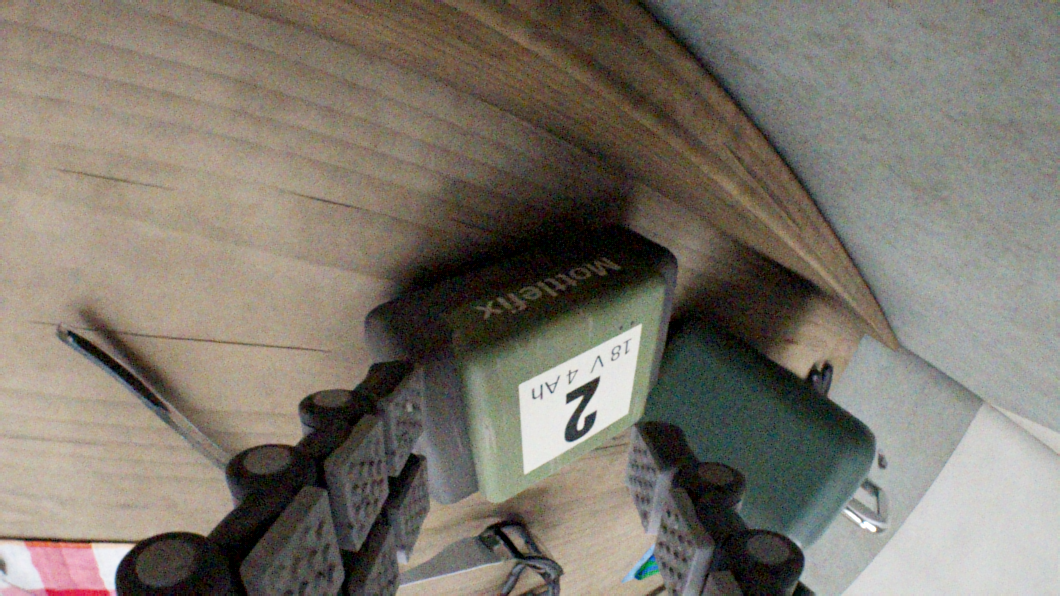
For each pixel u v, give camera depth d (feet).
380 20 0.212
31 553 0.313
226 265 0.401
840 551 2.907
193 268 0.378
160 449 0.423
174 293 0.374
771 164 0.355
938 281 0.445
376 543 0.269
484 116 0.502
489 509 0.907
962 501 2.279
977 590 2.001
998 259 0.246
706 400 0.803
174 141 0.312
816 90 0.217
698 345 0.843
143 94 0.272
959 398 2.441
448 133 0.487
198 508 0.489
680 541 0.248
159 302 0.366
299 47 0.345
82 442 0.347
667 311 0.599
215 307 0.411
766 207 0.383
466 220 0.559
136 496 0.418
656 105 0.247
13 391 0.270
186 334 0.399
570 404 0.515
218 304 0.412
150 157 0.303
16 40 0.167
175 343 0.394
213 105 0.321
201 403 0.441
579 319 0.461
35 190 0.234
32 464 0.303
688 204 0.656
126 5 0.222
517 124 0.532
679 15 0.217
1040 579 1.651
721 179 0.322
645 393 0.616
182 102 0.300
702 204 0.544
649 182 0.612
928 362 2.576
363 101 0.412
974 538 2.137
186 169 0.332
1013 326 0.363
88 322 0.317
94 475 0.368
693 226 0.852
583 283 0.499
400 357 0.411
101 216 0.291
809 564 3.068
